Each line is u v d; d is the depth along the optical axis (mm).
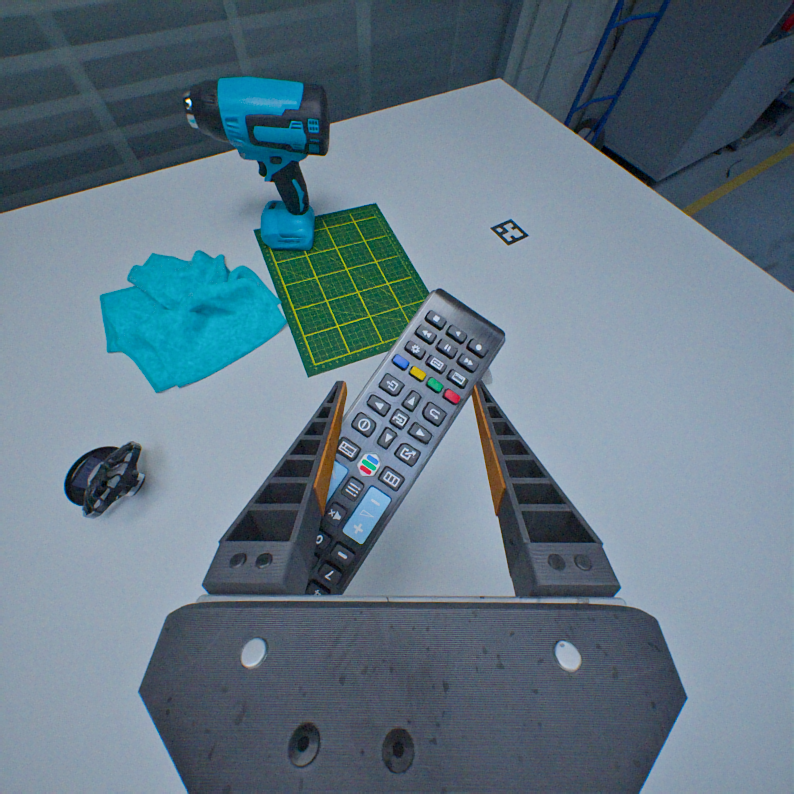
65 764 290
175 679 75
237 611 84
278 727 68
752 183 2098
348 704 70
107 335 466
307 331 493
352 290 531
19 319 469
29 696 307
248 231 572
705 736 330
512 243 606
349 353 482
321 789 61
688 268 613
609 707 70
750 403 499
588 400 481
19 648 320
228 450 414
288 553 101
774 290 605
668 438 464
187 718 70
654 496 428
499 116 786
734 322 565
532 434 452
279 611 84
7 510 369
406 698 71
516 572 110
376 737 67
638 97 1745
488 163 704
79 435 408
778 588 393
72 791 284
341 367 474
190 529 374
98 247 534
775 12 1298
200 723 69
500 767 63
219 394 444
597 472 436
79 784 286
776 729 337
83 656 321
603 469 439
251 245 559
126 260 527
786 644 369
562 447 447
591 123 1906
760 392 508
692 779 316
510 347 510
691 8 1459
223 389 447
